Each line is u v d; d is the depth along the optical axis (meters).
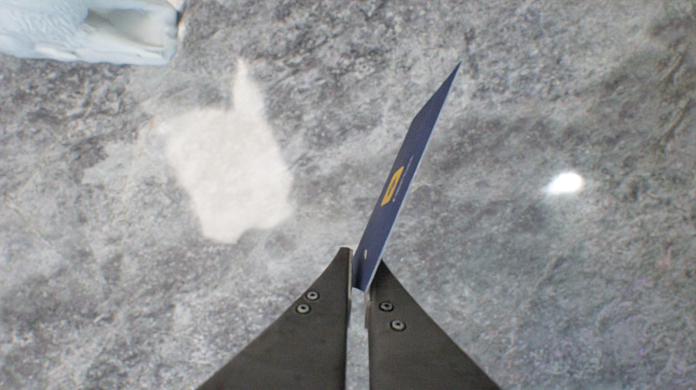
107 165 0.366
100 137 0.364
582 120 0.363
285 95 0.361
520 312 0.378
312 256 0.374
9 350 0.382
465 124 0.363
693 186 0.368
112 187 0.368
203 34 0.356
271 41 0.357
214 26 0.356
